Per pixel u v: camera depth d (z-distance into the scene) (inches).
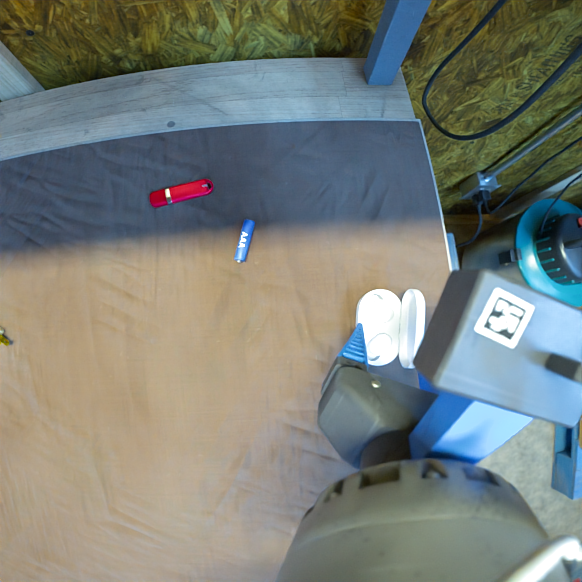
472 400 4.52
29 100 14.60
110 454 12.52
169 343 13.17
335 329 13.37
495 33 14.26
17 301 13.23
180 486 12.42
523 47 15.01
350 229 13.89
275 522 12.29
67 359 12.98
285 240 13.78
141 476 12.43
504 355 4.26
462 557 2.78
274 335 13.30
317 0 12.85
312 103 14.69
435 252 13.85
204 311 13.36
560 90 18.52
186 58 16.15
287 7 13.23
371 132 14.50
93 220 13.75
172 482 12.44
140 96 14.63
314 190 14.08
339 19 14.08
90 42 13.73
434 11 13.24
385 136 14.49
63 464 12.38
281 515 12.34
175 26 13.75
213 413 12.86
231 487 12.47
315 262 13.69
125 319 13.25
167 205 13.88
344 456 7.18
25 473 12.24
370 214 13.99
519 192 39.85
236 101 14.63
